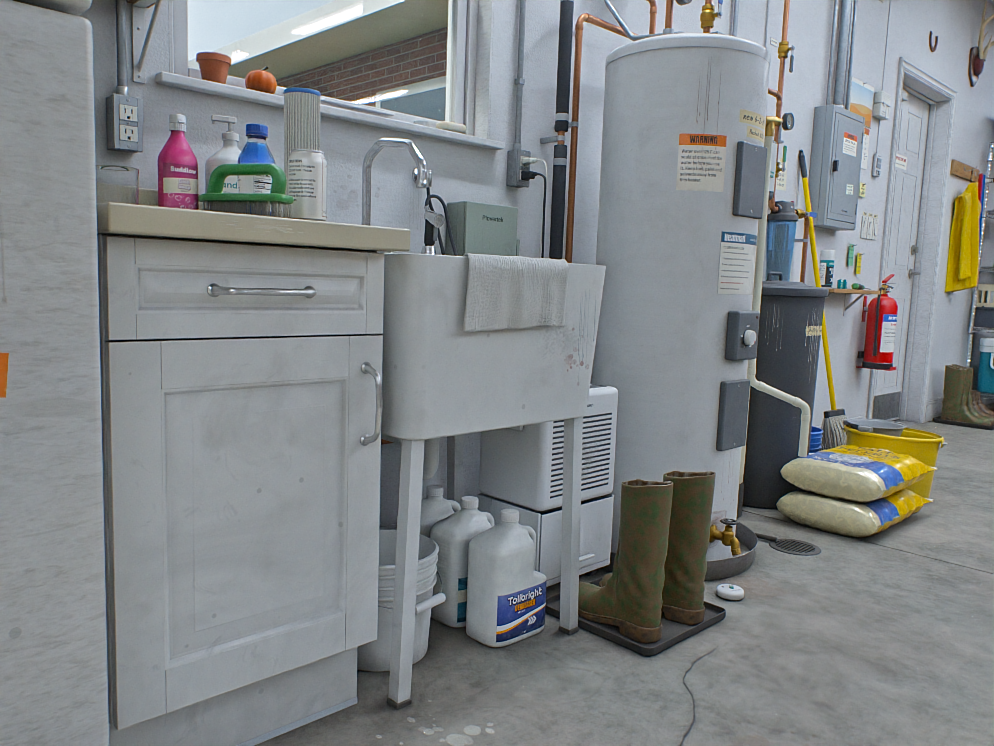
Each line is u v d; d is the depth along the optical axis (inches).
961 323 218.25
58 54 36.78
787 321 113.89
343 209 77.77
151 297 43.94
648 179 85.81
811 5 139.13
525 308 61.22
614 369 90.34
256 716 54.23
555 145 93.37
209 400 47.01
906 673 68.03
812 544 101.51
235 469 48.44
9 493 37.37
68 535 39.40
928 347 200.10
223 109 68.38
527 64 92.92
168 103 65.13
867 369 175.12
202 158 67.58
